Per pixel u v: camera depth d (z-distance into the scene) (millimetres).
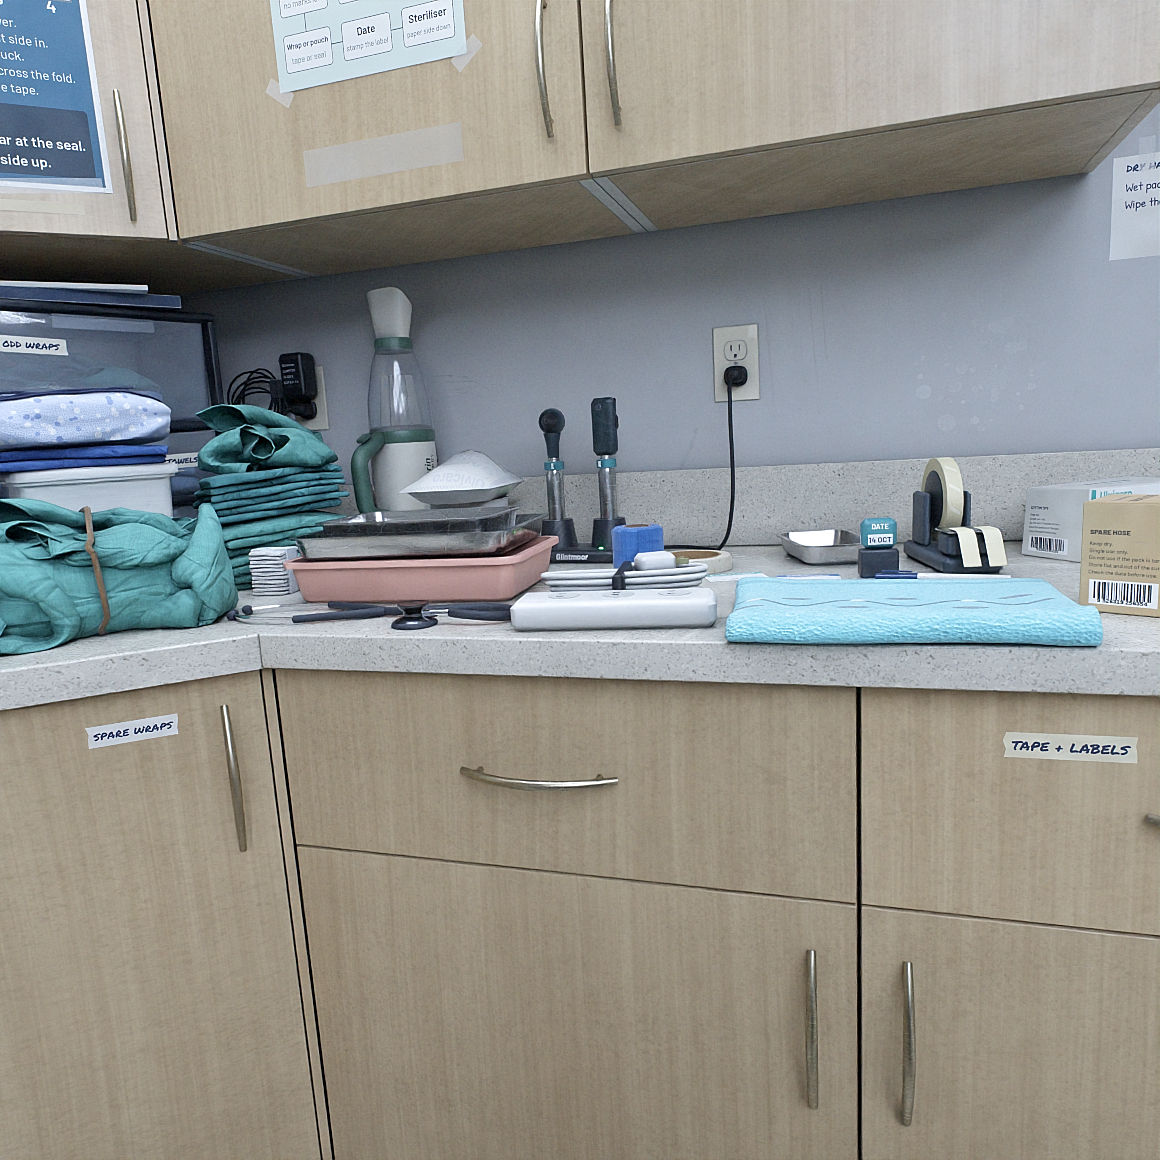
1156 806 683
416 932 930
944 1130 786
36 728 832
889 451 1273
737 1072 841
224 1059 954
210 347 1380
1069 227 1153
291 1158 1005
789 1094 828
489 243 1328
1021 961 738
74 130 1127
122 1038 903
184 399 1357
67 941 868
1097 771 692
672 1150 880
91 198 1146
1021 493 1211
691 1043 851
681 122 970
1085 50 845
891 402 1260
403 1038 962
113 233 1163
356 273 1483
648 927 842
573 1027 890
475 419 1464
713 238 1294
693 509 1358
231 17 1114
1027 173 1117
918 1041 779
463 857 893
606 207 1161
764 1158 849
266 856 947
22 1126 870
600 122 997
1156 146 1108
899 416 1260
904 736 733
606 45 948
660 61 965
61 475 1054
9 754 824
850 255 1241
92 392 1074
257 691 921
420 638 834
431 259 1416
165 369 1330
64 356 1221
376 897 938
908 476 1252
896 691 729
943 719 721
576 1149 917
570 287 1374
